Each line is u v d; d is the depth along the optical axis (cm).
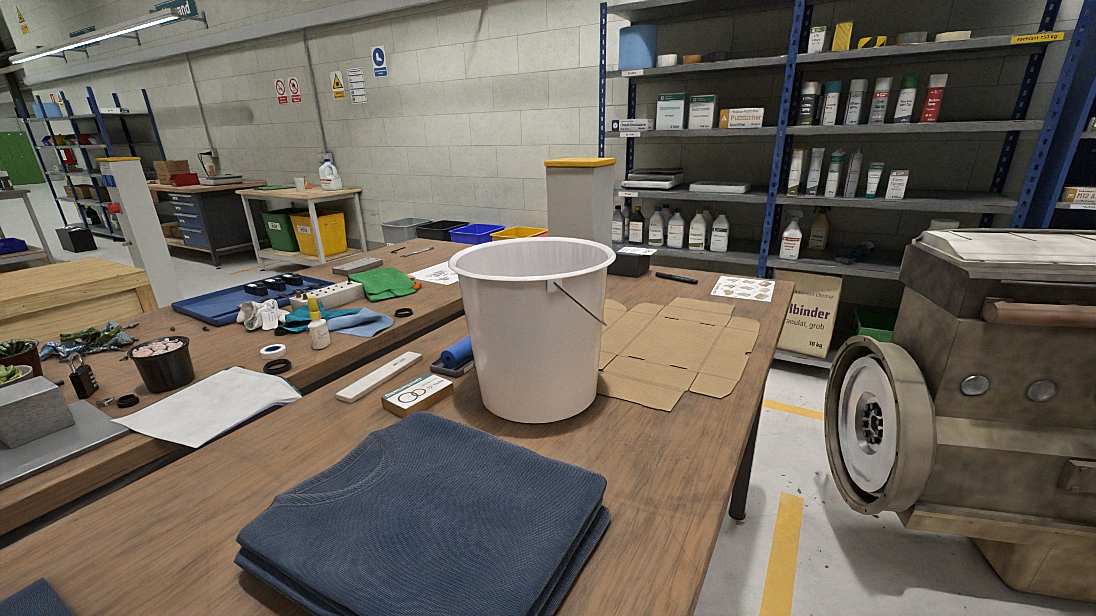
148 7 564.8
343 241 491.8
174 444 81.9
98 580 53.6
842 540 165.5
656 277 155.4
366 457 64.8
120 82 655.9
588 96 332.3
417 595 44.3
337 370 108.3
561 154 356.9
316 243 452.9
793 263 255.3
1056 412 123.8
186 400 89.3
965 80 234.6
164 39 569.5
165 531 60.1
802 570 154.9
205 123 583.2
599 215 181.7
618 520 59.8
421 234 401.3
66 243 638.8
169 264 388.6
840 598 145.4
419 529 51.7
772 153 286.8
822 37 222.0
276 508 55.8
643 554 54.9
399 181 450.0
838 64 256.3
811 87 230.5
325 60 447.8
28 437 76.9
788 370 280.0
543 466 60.2
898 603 143.4
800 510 178.7
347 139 467.1
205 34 526.6
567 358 75.4
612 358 101.1
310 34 446.7
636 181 290.3
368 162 462.7
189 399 89.6
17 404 75.2
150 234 374.4
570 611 48.7
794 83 269.9
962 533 139.1
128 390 94.4
